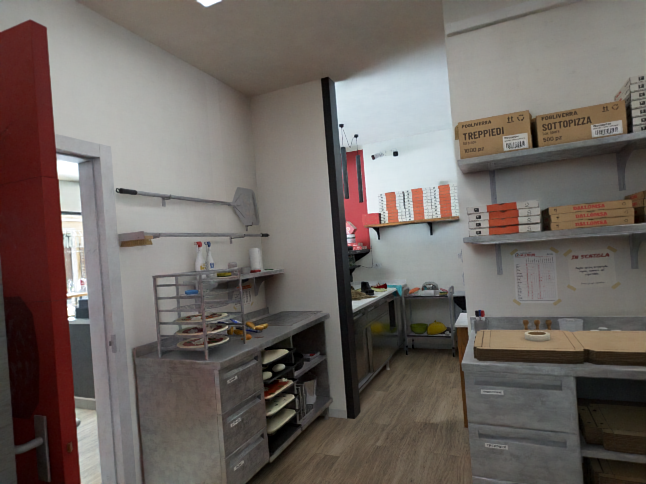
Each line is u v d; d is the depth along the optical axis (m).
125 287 2.366
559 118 1.953
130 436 2.310
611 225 1.852
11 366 1.034
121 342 2.301
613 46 2.106
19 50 0.992
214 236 2.963
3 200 1.029
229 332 2.763
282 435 2.770
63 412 0.981
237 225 3.422
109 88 2.365
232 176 3.407
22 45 0.988
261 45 2.831
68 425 0.990
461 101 2.414
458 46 2.412
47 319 0.979
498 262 2.352
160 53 2.755
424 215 5.136
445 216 5.035
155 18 2.424
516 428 1.724
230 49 2.853
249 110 3.721
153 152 2.635
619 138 1.844
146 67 2.633
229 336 2.544
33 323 0.998
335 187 3.424
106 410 2.281
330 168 3.438
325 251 3.481
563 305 2.230
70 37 2.165
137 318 2.427
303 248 3.565
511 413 1.728
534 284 2.282
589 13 2.144
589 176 2.164
